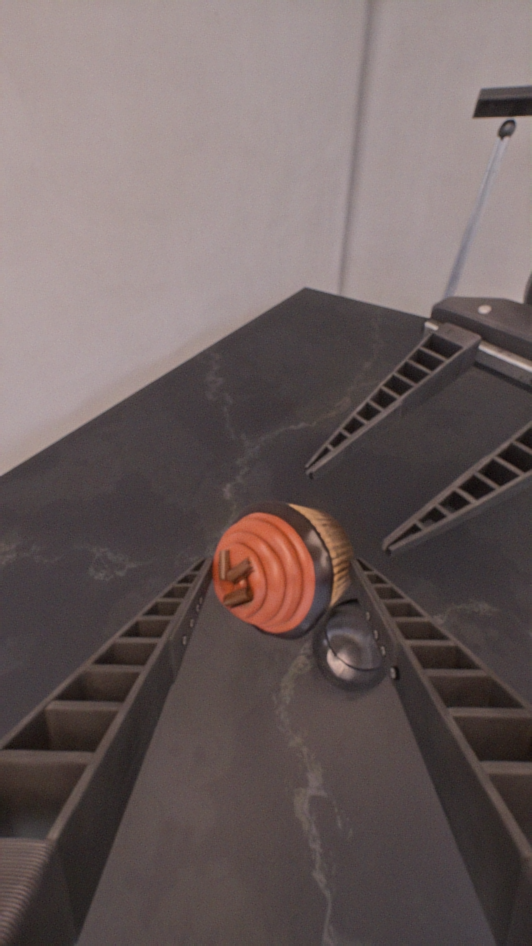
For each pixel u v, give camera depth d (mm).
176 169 684
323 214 1083
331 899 276
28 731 69
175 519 524
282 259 1039
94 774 58
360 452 591
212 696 371
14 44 455
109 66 536
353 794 315
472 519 493
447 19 784
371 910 271
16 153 504
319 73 828
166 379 772
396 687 96
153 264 741
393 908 271
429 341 196
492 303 187
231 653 398
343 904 274
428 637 104
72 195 578
